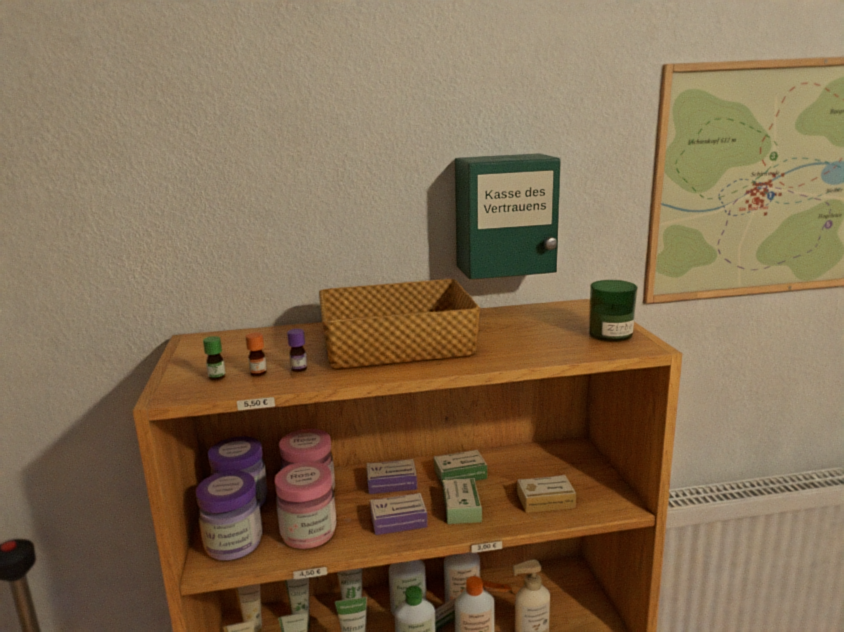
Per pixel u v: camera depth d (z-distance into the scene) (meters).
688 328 1.374
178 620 1.001
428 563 1.397
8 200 1.074
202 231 1.142
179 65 1.057
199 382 0.968
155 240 1.133
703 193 1.282
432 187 1.188
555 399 1.328
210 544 1.026
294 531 1.039
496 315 1.211
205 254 1.155
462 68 1.134
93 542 1.286
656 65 1.192
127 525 1.287
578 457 1.289
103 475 1.247
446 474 1.204
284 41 1.073
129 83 1.053
